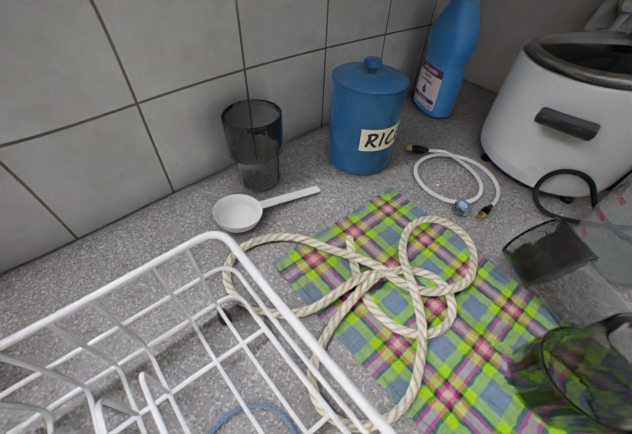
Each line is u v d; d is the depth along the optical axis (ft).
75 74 0.898
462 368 0.929
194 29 1.042
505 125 1.457
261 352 0.969
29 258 1.159
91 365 0.914
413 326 1.029
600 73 1.086
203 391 0.880
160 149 1.263
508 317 1.044
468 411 0.843
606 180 1.327
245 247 1.218
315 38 1.407
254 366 0.937
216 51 1.149
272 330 1.020
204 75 1.182
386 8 1.562
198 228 1.313
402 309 1.073
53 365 0.693
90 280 1.123
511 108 1.402
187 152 1.364
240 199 1.368
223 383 0.898
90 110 0.987
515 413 0.839
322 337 0.978
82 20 0.834
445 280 1.153
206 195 1.450
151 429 0.804
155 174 1.322
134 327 1.006
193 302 1.081
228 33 1.131
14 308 1.036
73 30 0.835
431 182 1.543
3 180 0.947
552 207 1.441
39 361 0.917
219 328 1.019
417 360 0.916
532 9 1.922
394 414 0.817
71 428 0.802
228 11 1.076
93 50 0.891
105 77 0.956
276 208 1.399
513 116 1.397
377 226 1.334
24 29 0.779
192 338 0.991
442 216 1.384
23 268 1.150
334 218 1.365
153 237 1.274
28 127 0.904
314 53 1.463
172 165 1.353
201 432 0.805
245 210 1.370
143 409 0.783
